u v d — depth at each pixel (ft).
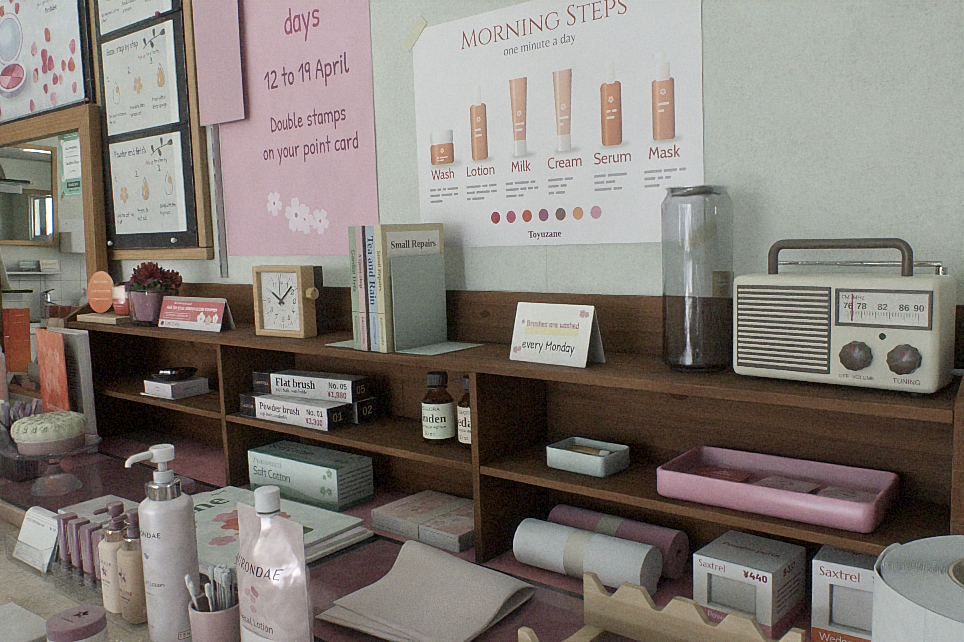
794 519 2.259
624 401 2.991
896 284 2.089
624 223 2.981
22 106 5.819
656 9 2.814
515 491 3.077
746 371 2.391
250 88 4.261
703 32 2.724
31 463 4.187
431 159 3.530
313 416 3.524
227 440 3.888
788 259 2.630
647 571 2.620
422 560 2.731
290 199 4.153
